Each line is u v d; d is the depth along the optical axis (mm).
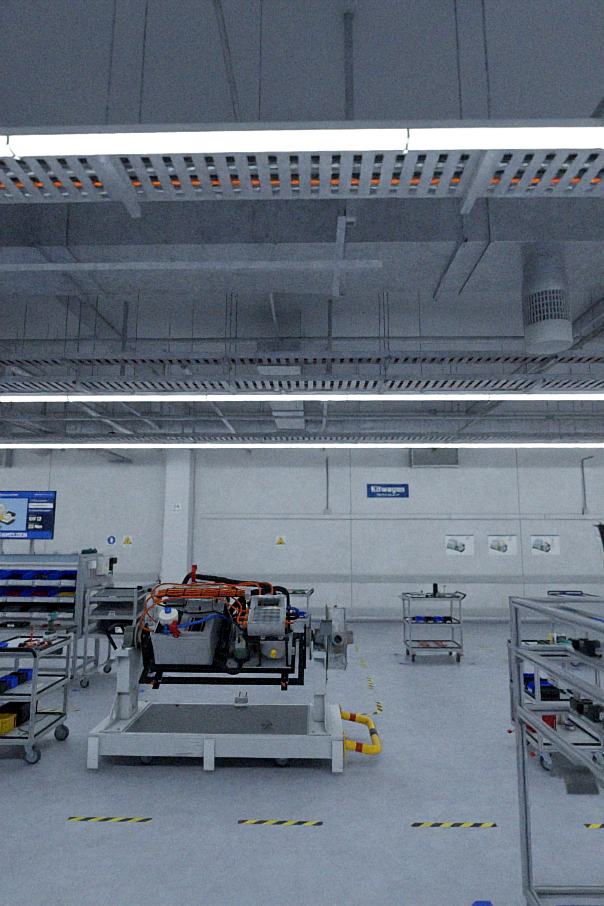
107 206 3901
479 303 6451
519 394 5632
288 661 4396
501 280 4369
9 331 7366
